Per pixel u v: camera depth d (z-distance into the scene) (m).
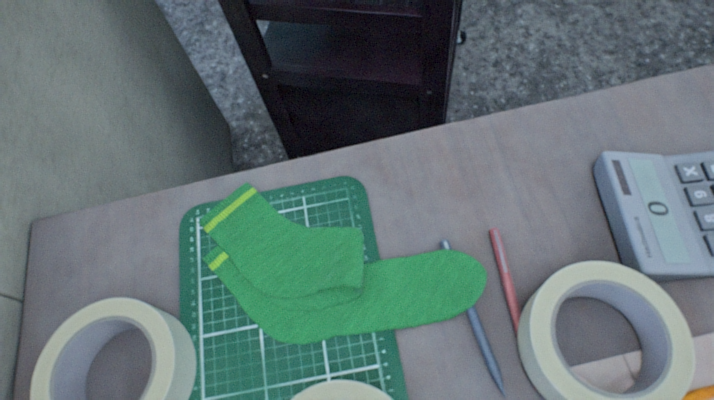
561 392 0.325
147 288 0.430
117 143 0.695
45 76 0.556
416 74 0.898
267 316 0.405
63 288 0.437
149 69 0.889
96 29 0.713
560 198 0.434
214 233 0.442
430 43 0.773
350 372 0.383
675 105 0.466
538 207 0.432
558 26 1.499
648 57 1.420
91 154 0.616
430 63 0.815
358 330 0.394
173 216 0.459
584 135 0.460
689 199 0.404
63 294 0.435
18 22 0.530
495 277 0.408
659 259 0.372
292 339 0.396
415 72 0.900
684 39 1.437
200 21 1.640
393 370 0.381
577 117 0.469
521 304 0.397
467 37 1.510
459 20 1.358
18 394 0.400
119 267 0.441
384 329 0.393
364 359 0.386
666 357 0.333
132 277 0.436
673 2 1.502
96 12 0.726
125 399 0.390
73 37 0.640
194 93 1.146
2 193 0.445
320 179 0.463
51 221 0.469
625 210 0.388
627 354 0.370
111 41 0.754
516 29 1.508
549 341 0.340
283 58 0.943
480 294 0.392
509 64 1.450
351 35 0.954
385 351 0.388
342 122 1.059
